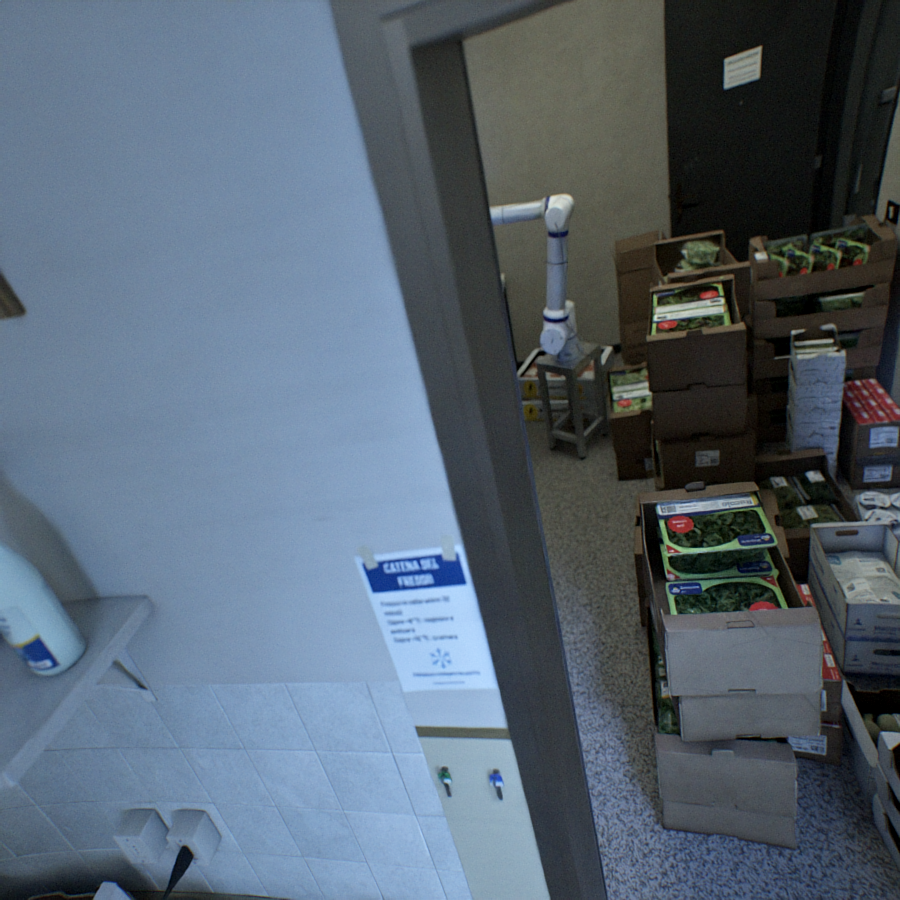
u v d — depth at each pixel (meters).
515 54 4.087
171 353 0.674
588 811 1.251
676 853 1.943
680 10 3.676
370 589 0.787
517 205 3.310
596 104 4.126
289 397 0.669
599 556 3.085
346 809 1.065
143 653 0.966
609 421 4.105
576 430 3.736
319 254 0.580
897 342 3.059
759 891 1.825
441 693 0.860
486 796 0.956
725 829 1.923
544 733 0.845
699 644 1.591
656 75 3.980
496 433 0.686
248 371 0.663
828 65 3.722
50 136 0.583
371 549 0.755
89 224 0.618
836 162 3.937
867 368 3.122
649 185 4.293
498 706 0.847
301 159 0.541
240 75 0.519
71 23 0.531
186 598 0.877
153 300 0.645
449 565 0.739
